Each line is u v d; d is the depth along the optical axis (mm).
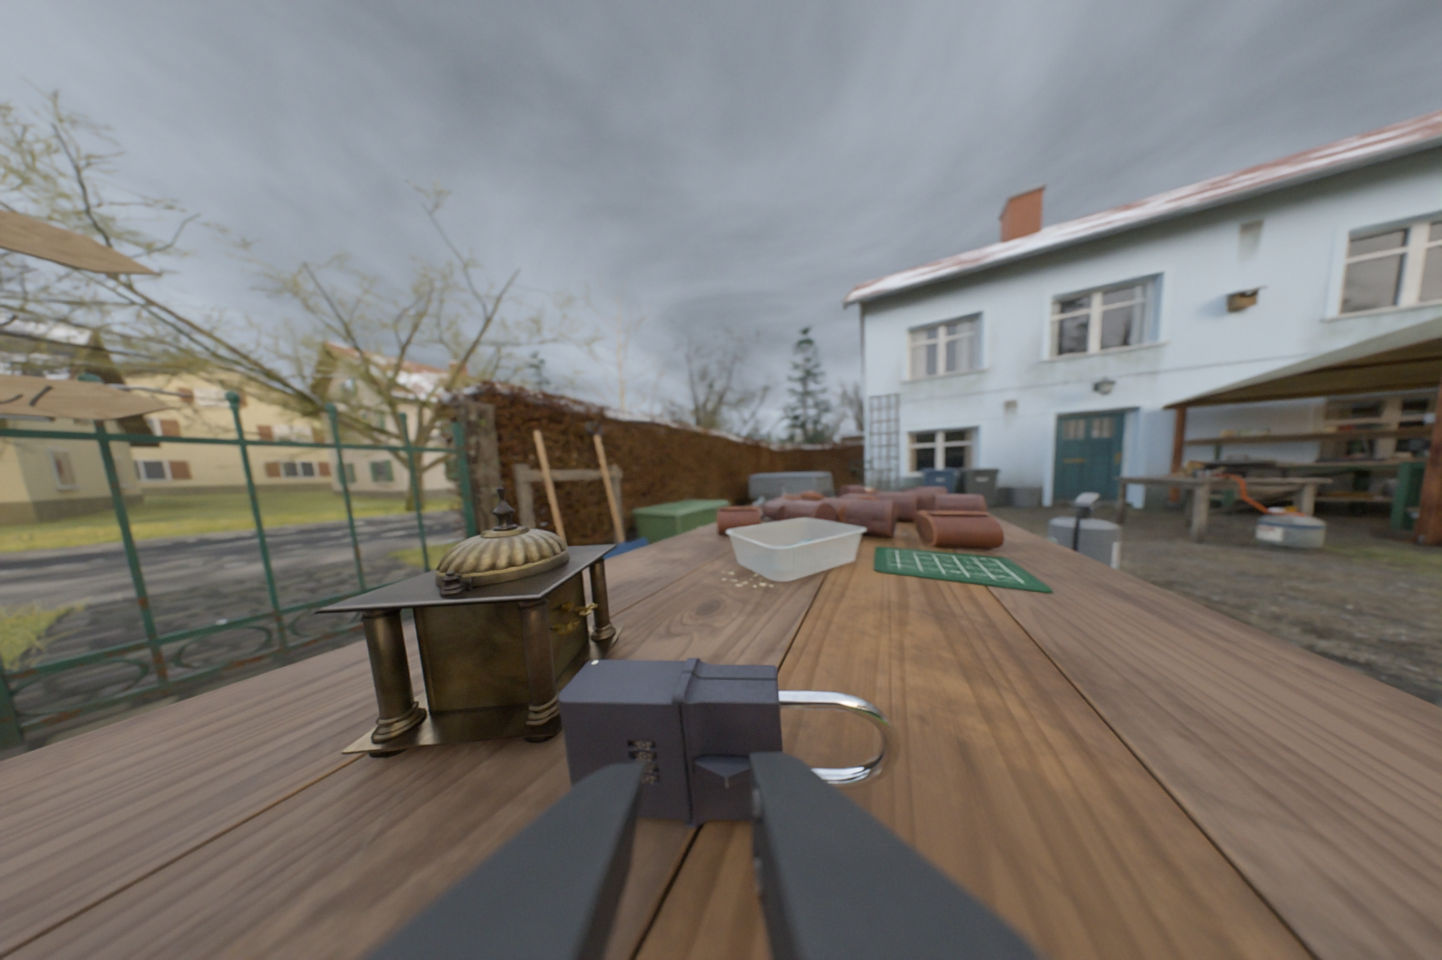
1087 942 82
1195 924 84
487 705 157
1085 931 84
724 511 629
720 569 403
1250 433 3534
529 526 1629
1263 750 134
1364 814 109
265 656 1041
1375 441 3435
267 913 91
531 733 141
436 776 132
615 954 82
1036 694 170
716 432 3992
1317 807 111
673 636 240
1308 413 3519
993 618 255
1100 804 114
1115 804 114
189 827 115
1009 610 269
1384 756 130
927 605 282
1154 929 84
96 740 156
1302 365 2661
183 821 117
